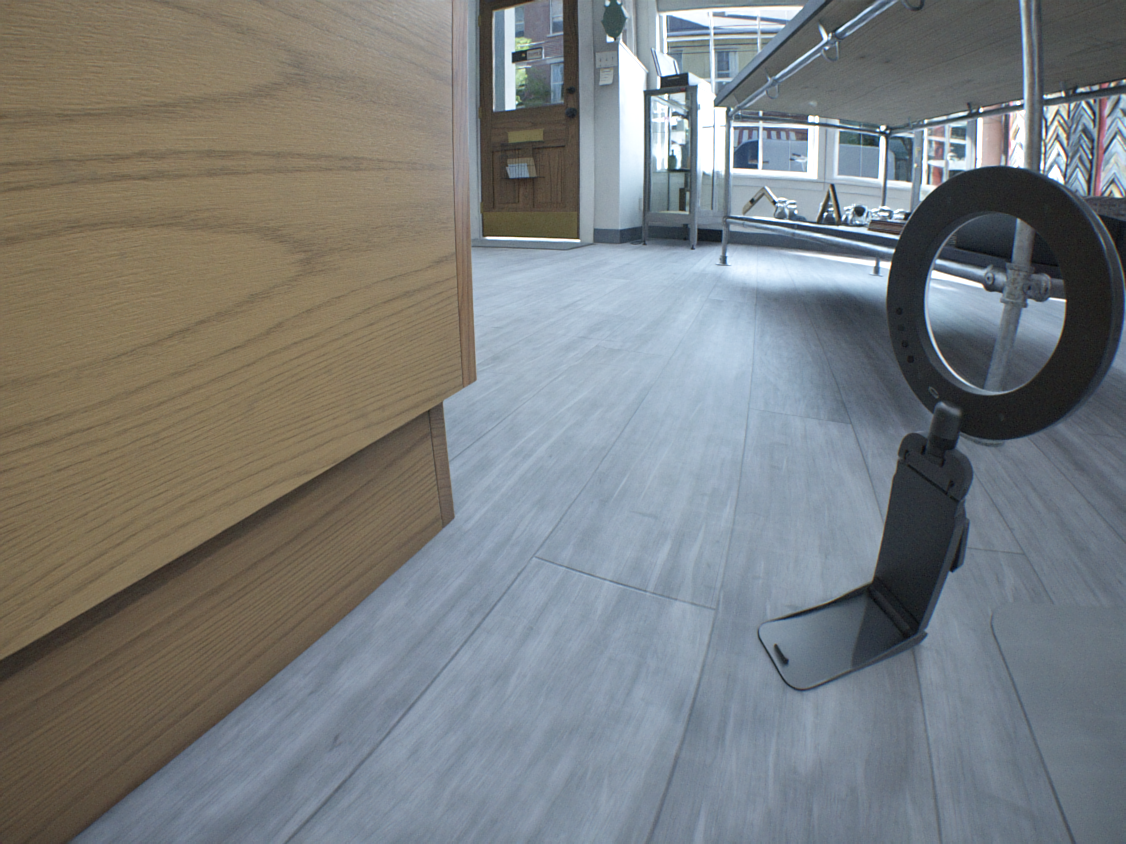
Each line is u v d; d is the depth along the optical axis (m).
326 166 0.230
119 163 0.134
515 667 0.258
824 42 0.914
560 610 0.307
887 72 1.138
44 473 0.117
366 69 0.240
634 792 0.172
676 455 0.519
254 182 0.193
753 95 1.558
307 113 0.212
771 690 0.222
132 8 0.119
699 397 0.678
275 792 0.157
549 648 0.274
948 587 0.265
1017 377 0.671
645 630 0.285
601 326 1.081
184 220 0.165
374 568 0.318
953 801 0.119
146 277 0.153
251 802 0.148
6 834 0.072
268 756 0.177
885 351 0.864
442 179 0.322
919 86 1.186
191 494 0.178
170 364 0.167
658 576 0.336
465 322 0.374
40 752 0.097
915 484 0.222
